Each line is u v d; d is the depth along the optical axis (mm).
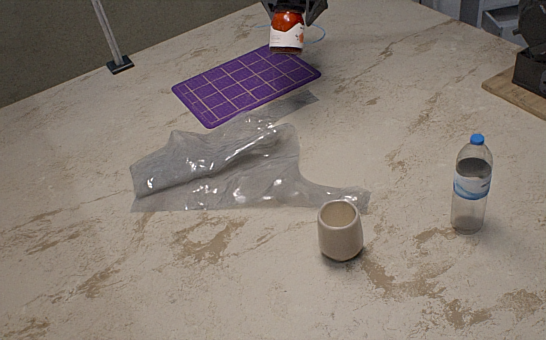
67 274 876
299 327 736
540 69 979
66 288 853
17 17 2358
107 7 2547
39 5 2381
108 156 1102
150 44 2763
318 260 817
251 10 1519
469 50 1187
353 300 754
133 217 953
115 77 1350
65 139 1175
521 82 1032
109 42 1329
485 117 1007
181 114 1177
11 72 2464
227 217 916
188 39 1445
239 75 1256
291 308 760
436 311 722
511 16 2472
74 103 1285
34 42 2451
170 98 1234
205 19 2858
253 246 858
